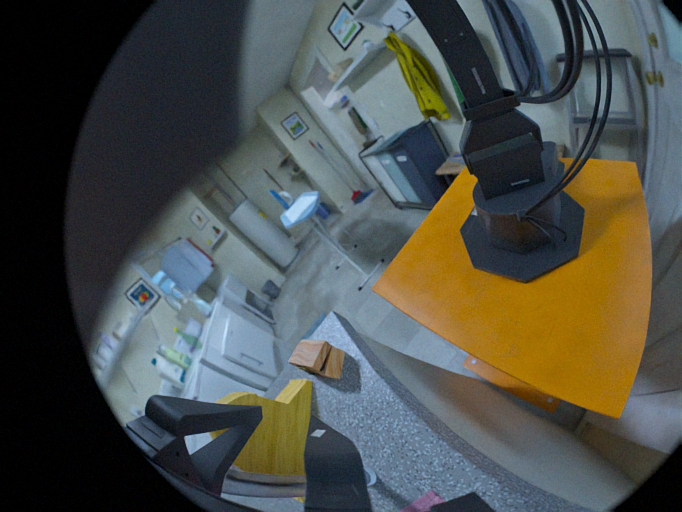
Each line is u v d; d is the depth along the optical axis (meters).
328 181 3.138
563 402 0.485
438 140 1.667
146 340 0.541
